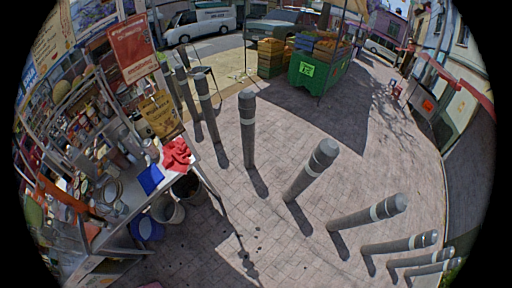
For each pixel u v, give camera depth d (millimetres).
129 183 578
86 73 282
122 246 582
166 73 1649
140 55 187
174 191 1055
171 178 627
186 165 674
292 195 1099
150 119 300
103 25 660
